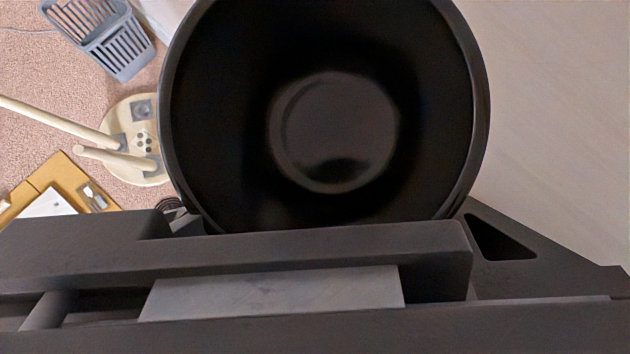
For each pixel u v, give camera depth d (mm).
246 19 109
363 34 140
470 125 90
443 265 61
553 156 329
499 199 456
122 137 1179
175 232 81
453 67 97
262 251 63
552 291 80
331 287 59
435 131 126
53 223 75
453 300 66
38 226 75
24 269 65
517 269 85
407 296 66
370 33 136
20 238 72
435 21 92
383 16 114
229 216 106
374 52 157
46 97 1211
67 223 74
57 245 69
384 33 128
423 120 146
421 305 61
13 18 1250
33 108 855
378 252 60
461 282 63
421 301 66
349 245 62
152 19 1142
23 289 66
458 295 65
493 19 266
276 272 62
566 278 82
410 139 168
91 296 72
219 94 126
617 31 214
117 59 1241
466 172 90
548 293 79
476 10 271
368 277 59
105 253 66
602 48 227
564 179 342
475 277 84
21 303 73
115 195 1171
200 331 52
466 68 88
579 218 371
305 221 145
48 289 66
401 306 55
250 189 141
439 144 118
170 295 61
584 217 364
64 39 1247
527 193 403
